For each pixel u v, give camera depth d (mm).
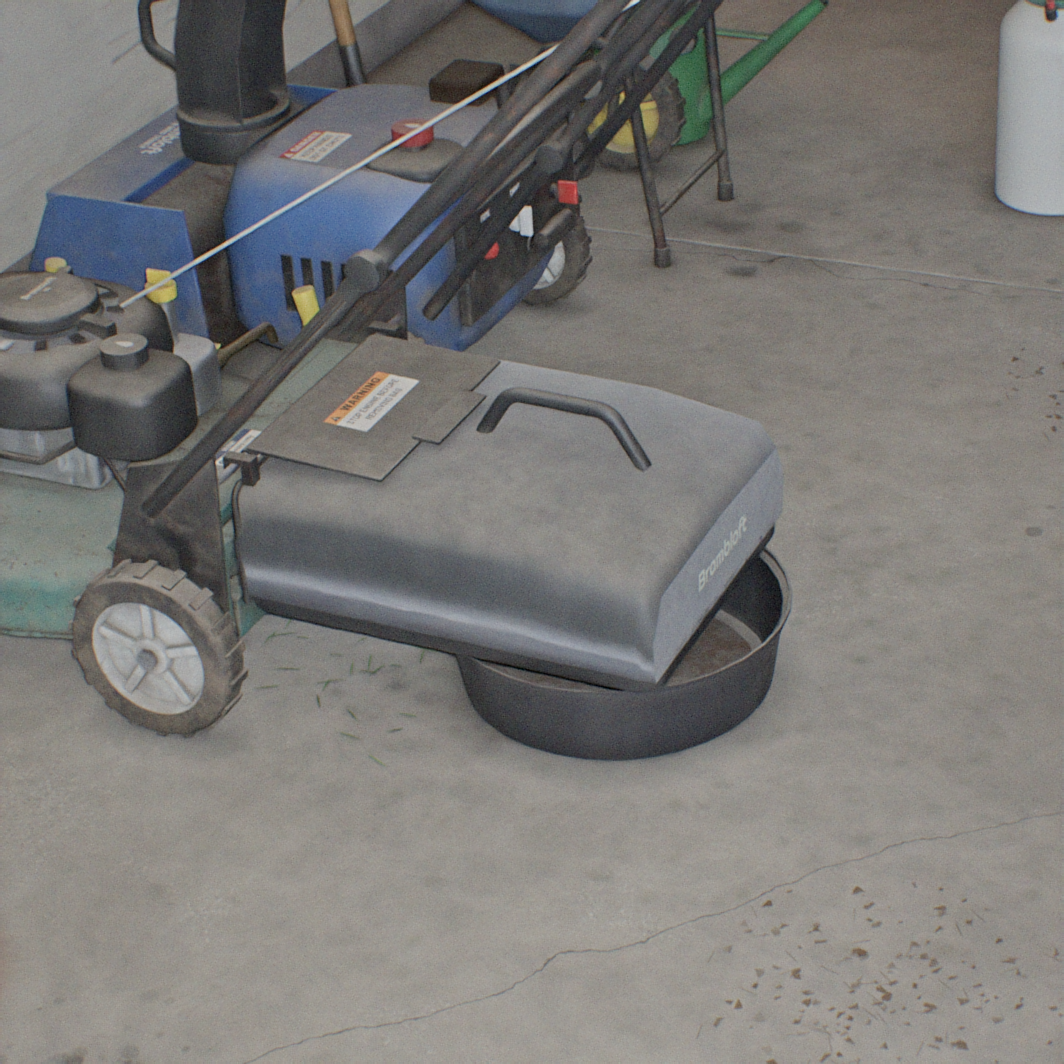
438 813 2797
